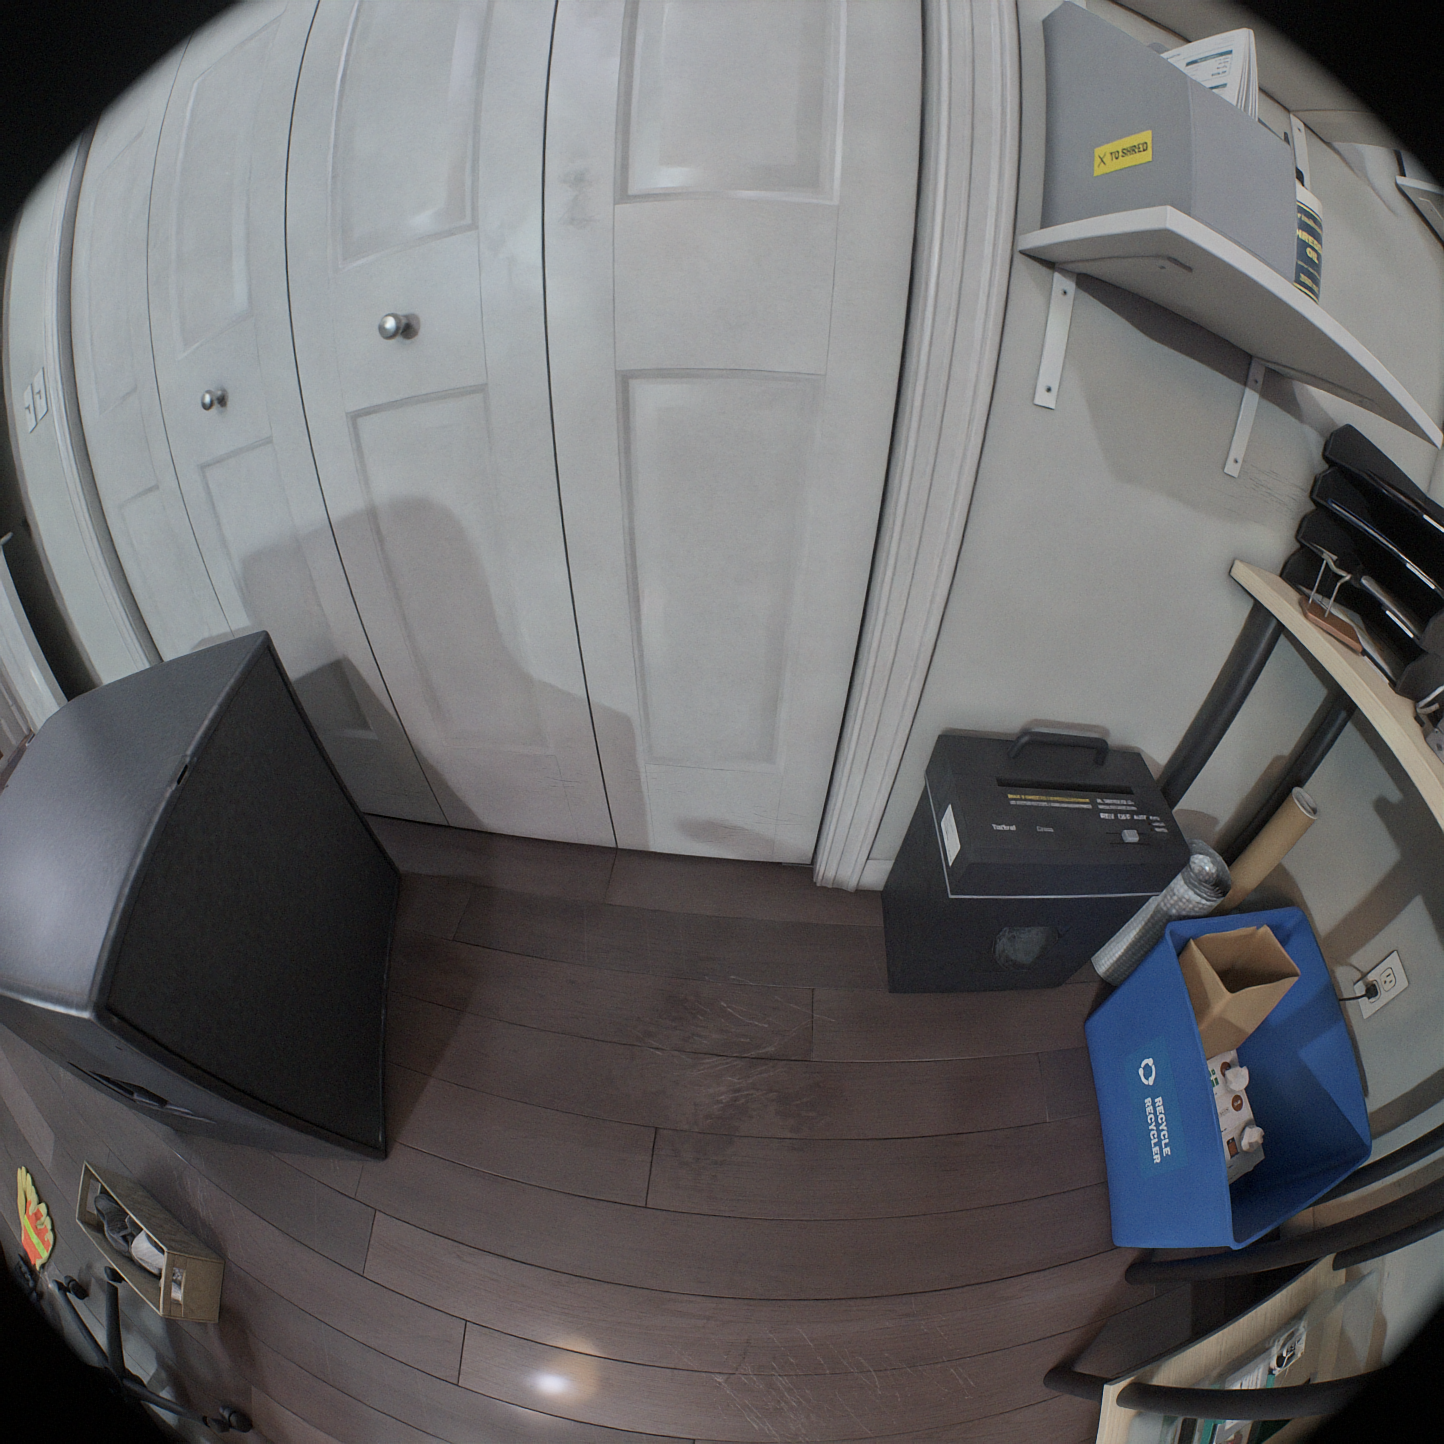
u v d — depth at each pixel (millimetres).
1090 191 215
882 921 959
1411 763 234
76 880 257
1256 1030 613
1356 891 514
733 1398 365
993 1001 833
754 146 312
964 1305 456
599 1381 371
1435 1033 241
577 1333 428
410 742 903
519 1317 433
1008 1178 602
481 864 1012
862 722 743
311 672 801
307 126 193
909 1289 488
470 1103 675
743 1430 320
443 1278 454
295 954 550
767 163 325
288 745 630
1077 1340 362
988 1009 823
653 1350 421
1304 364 234
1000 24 130
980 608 617
